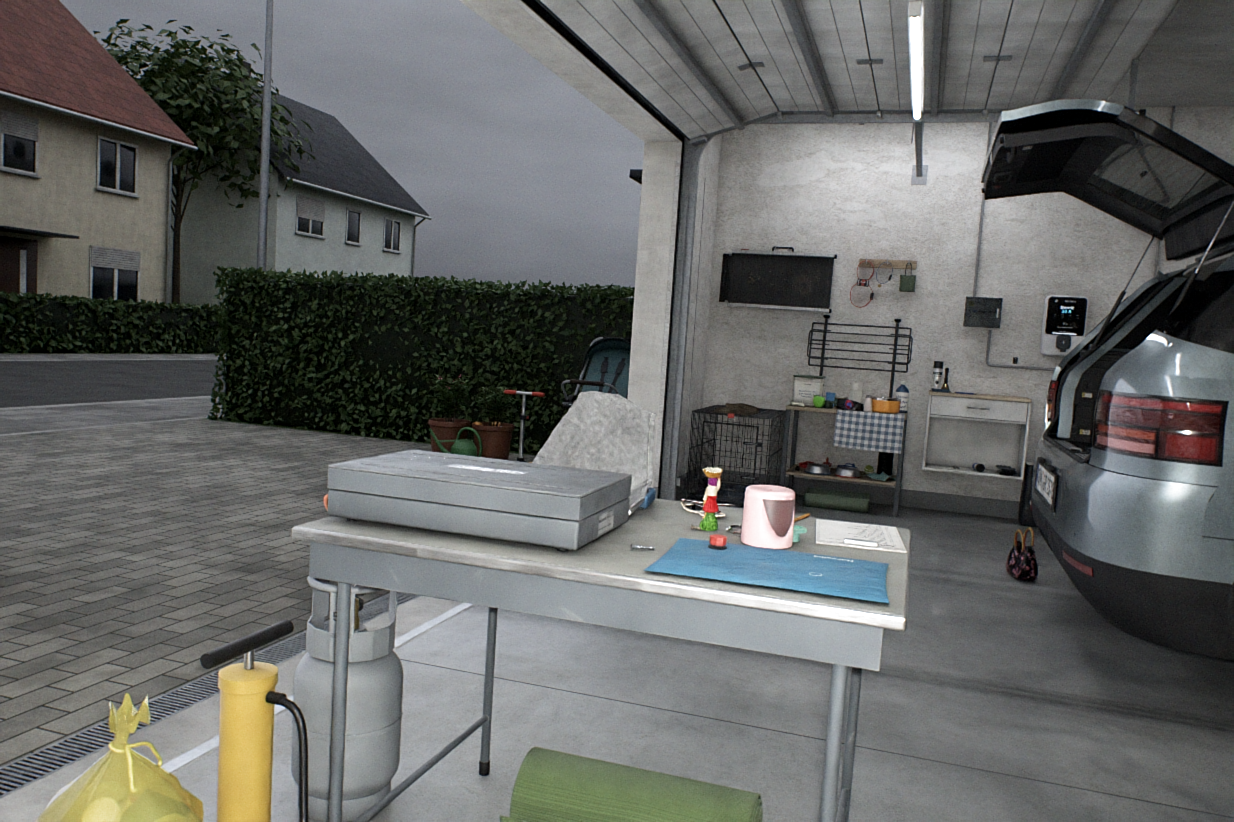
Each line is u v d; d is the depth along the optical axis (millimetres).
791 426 6690
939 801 2229
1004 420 6019
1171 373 2702
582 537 1515
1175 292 3937
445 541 1539
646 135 5572
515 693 2718
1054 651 3446
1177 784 2404
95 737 2284
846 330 6532
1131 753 2579
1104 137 3123
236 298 8773
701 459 6071
